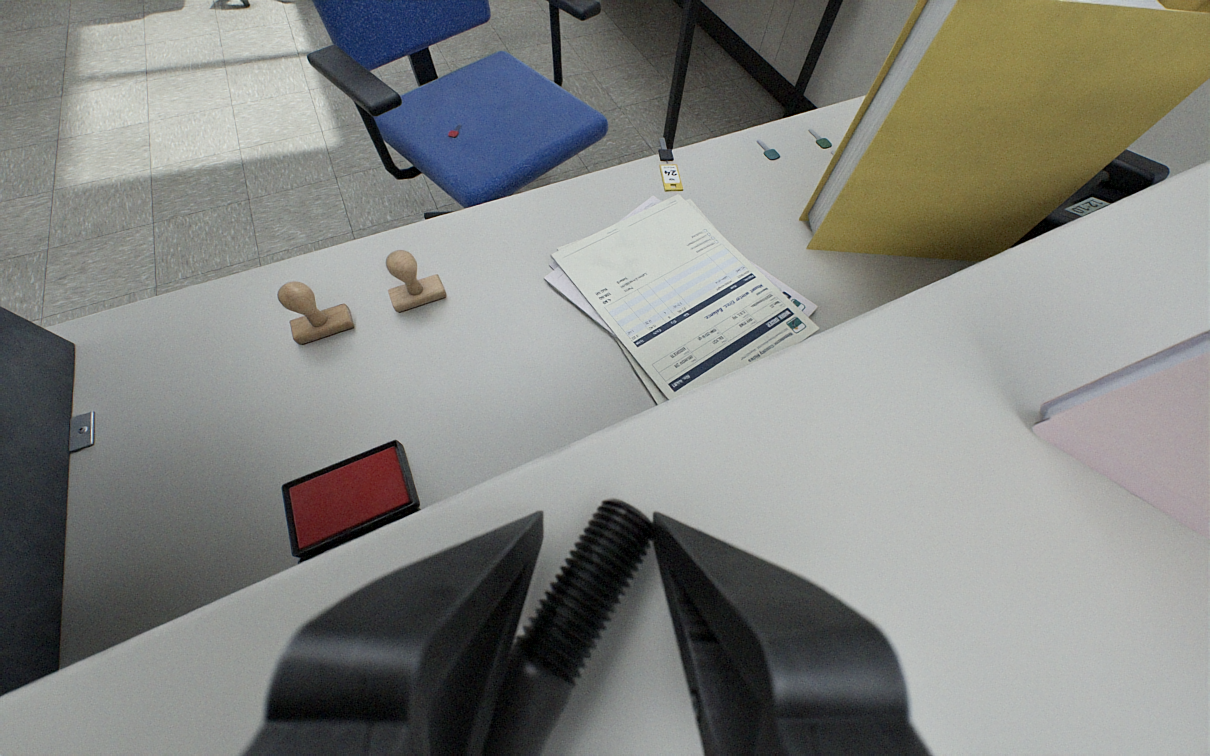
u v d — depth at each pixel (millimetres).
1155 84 416
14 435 398
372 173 1722
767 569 90
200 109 1842
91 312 1374
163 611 384
